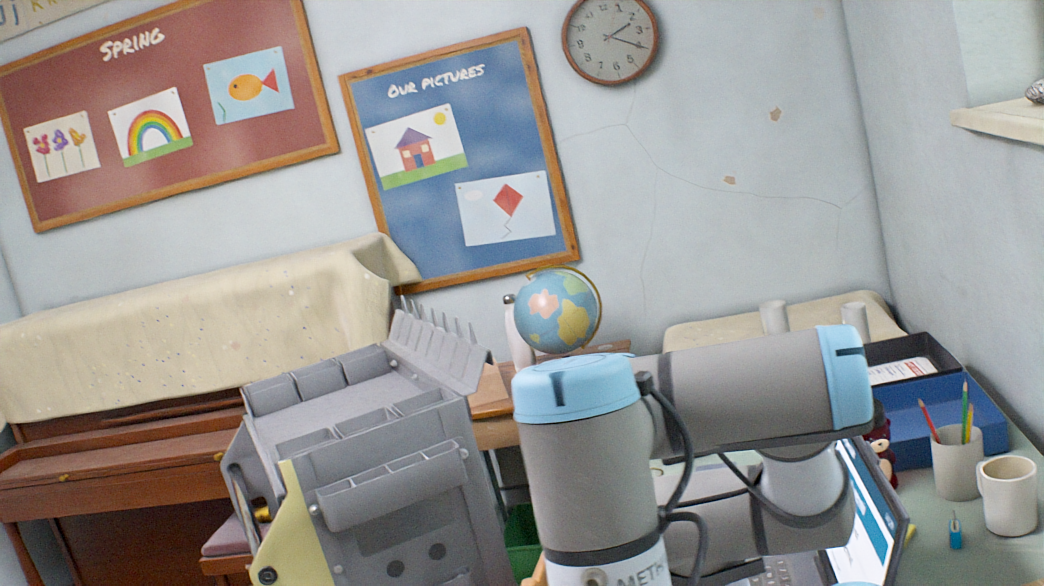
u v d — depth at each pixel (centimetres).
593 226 282.7
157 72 288.9
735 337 259.3
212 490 252.3
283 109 285.6
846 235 271.7
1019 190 137.9
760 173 271.0
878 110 237.2
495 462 308.1
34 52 296.1
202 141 292.6
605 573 41.8
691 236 278.9
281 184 294.4
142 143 296.0
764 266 277.9
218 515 285.8
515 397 43.6
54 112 298.3
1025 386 152.9
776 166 269.8
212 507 285.4
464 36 273.7
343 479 148.0
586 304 250.4
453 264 290.3
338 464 148.0
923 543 122.5
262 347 261.5
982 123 139.7
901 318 263.7
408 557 154.9
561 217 281.4
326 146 286.8
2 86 299.0
